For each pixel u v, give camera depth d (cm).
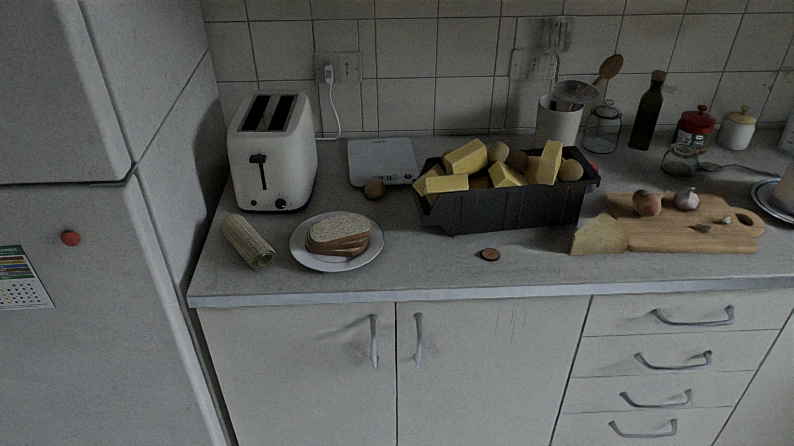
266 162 119.5
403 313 116.3
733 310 120.1
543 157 113.6
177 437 131.1
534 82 149.3
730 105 155.9
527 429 143.9
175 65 113.0
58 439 129.6
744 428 148.3
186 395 121.8
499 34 141.2
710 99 154.5
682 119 146.8
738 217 126.2
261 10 135.1
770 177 139.9
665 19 140.6
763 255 116.5
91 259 97.9
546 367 129.1
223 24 136.7
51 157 85.6
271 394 130.6
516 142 153.9
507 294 111.6
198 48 128.0
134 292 103.0
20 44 75.2
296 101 131.5
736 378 134.9
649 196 120.0
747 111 157.2
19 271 98.6
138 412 124.7
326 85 147.3
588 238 114.1
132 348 112.1
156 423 127.5
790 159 146.6
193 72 125.3
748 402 141.2
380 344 121.8
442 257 116.4
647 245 116.7
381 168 140.2
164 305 105.6
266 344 120.2
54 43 75.3
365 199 132.8
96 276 100.3
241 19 136.1
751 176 140.2
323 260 114.9
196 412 125.6
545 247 118.8
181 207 114.1
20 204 90.5
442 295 110.9
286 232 123.1
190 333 119.5
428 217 117.0
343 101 150.2
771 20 141.9
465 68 146.1
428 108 152.5
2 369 114.2
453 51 143.3
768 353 129.9
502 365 127.9
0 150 84.5
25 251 96.2
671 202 128.8
